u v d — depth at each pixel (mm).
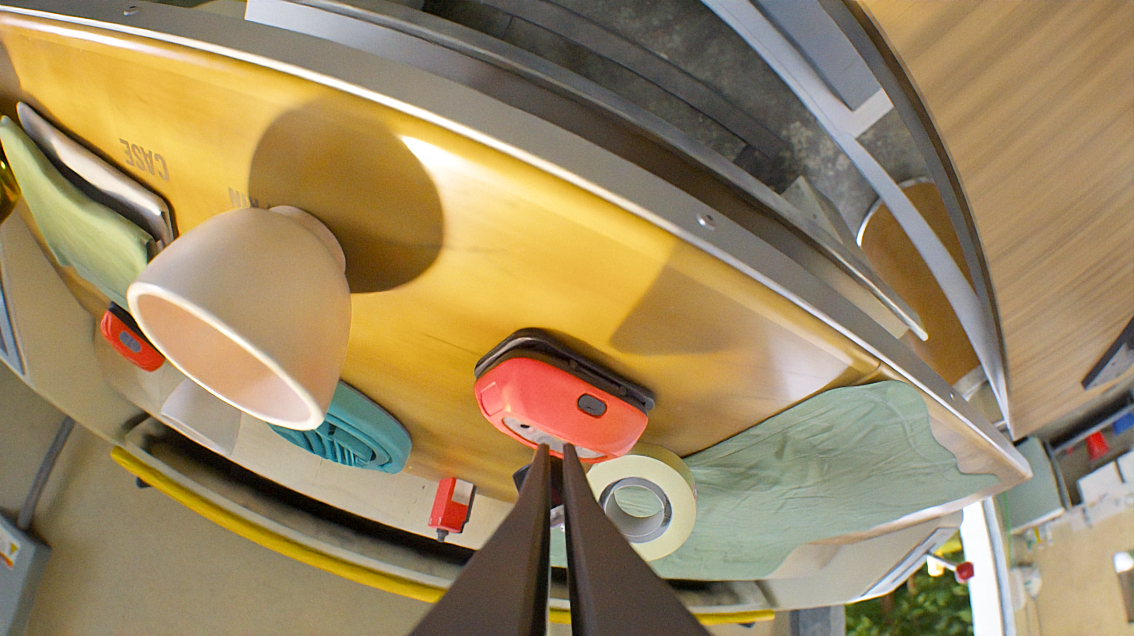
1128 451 1306
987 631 1195
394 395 177
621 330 118
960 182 105
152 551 337
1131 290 97
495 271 105
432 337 134
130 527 333
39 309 147
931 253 457
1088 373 167
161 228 99
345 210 94
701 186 400
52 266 153
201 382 88
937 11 65
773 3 481
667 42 767
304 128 75
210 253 61
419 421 198
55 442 289
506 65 295
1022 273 124
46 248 134
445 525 254
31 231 121
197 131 75
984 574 1464
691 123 914
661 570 383
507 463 230
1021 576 1381
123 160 81
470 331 128
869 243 997
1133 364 143
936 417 141
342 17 288
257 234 71
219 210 97
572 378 121
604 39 656
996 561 1457
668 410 153
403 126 75
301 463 276
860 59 508
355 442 185
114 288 122
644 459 161
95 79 55
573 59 830
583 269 101
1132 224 73
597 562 65
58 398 178
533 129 86
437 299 118
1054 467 1951
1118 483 1185
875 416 141
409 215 94
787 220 373
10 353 127
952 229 717
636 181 92
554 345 122
